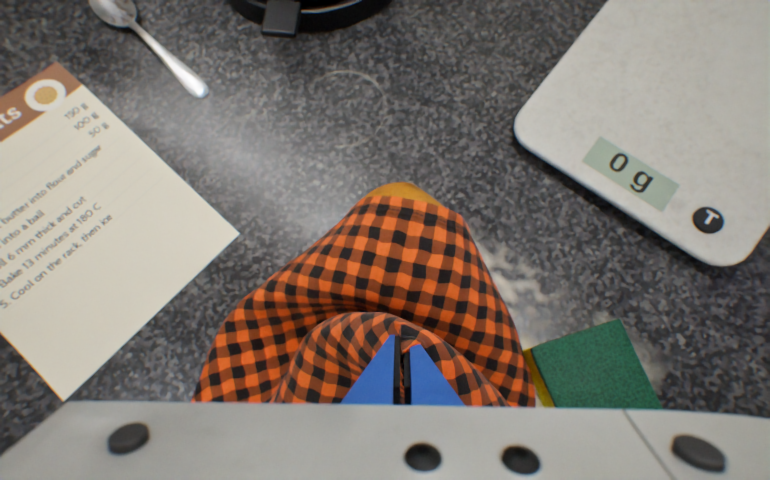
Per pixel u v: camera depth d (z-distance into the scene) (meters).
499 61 0.373
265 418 0.084
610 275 0.319
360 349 0.207
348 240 0.266
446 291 0.258
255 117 0.362
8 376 0.307
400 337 0.176
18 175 0.350
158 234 0.333
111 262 0.328
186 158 0.352
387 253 0.253
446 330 0.267
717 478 0.071
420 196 0.271
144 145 0.355
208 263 0.327
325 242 0.280
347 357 0.222
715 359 0.301
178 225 0.335
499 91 0.364
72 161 0.352
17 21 0.391
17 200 0.343
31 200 0.343
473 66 0.372
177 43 0.384
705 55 0.348
